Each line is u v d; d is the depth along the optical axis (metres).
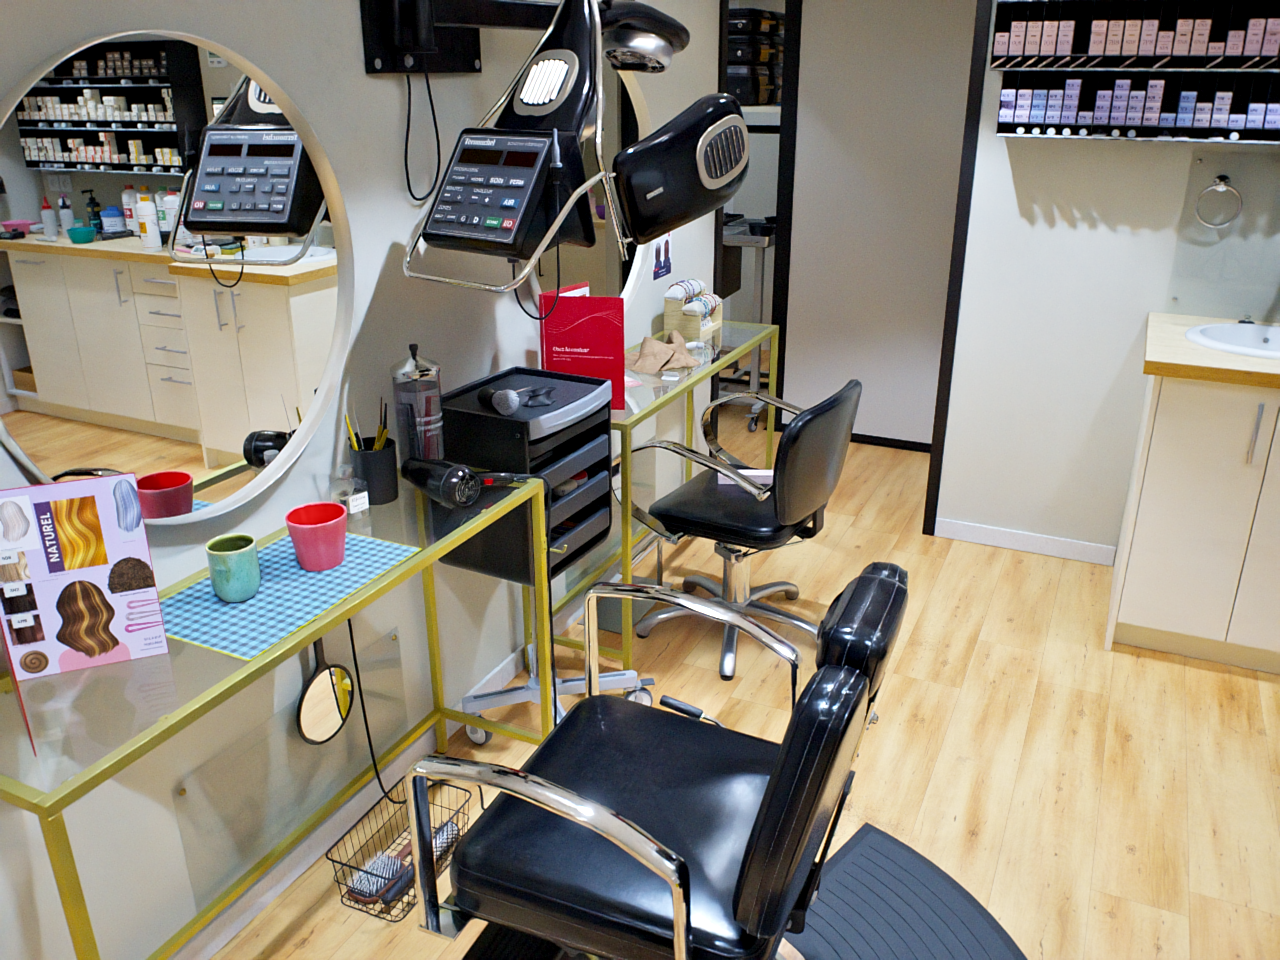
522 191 1.907
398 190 2.221
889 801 2.489
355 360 2.183
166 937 1.946
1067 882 2.234
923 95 4.274
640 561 3.717
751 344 3.382
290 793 2.208
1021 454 3.676
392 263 2.242
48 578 1.484
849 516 4.084
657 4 3.183
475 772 1.427
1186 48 2.922
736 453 4.760
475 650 2.807
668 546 3.833
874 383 4.772
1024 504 3.731
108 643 1.549
